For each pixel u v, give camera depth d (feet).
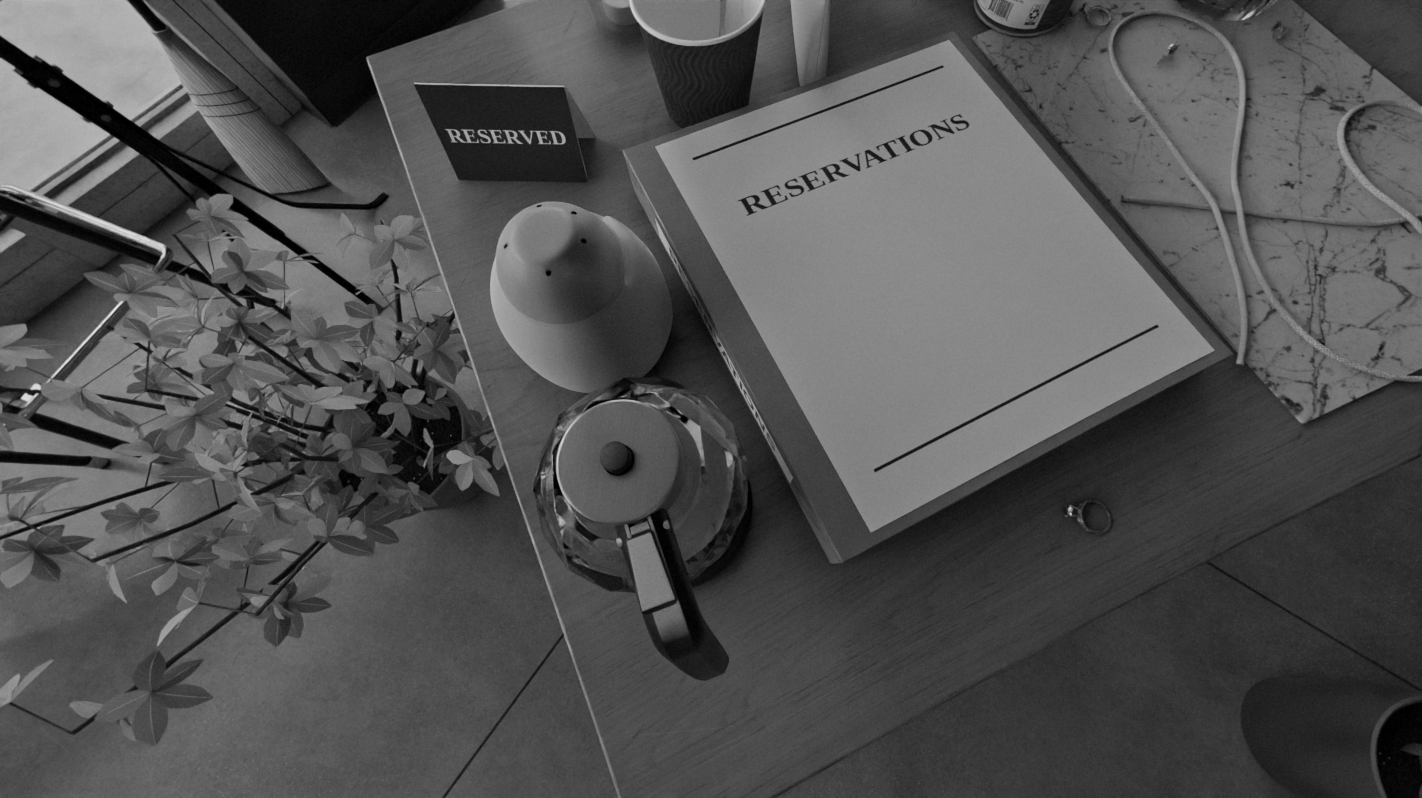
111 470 4.337
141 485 4.292
